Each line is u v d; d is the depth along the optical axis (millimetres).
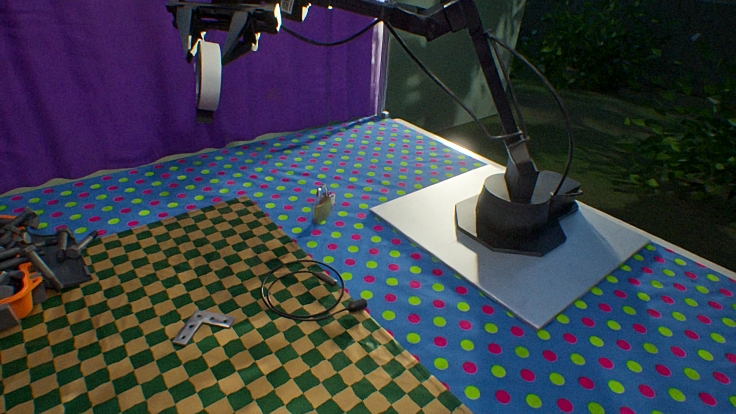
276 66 1111
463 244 786
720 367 591
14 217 717
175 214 831
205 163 1023
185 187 921
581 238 826
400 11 641
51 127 859
